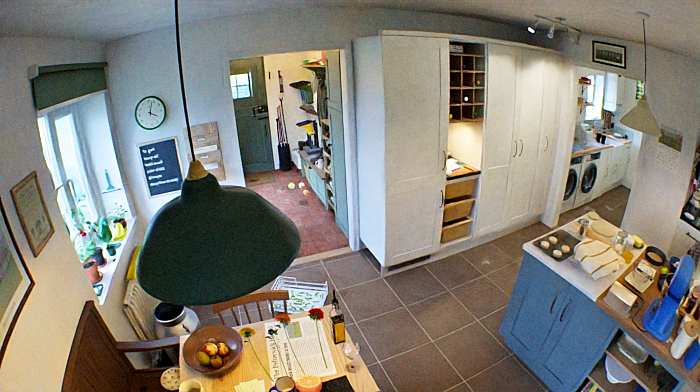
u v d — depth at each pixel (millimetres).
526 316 1834
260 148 5765
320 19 2485
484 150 2863
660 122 1852
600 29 1898
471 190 3036
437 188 2819
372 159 2755
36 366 641
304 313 1651
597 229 1775
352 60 2721
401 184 2668
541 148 3172
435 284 2894
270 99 5468
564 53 2809
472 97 2637
